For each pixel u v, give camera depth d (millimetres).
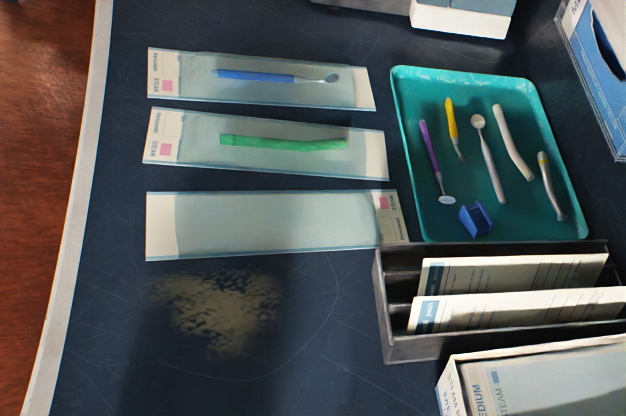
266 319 598
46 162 1571
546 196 823
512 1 941
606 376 599
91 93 691
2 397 1249
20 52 1743
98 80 704
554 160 866
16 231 1447
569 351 609
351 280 654
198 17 816
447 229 734
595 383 590
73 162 1593
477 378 546
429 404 599
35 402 500
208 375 550
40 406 499
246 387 554
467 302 579
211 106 734
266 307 605
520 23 987
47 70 1736
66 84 1728
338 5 910
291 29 862
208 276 606
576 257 650
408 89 861
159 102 713
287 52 832
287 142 719
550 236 782
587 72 689
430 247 645
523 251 700
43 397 503
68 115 1671
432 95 870
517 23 999
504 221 771
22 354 1300
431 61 921
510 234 762
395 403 588
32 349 1310
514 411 543
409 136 807
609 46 685
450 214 749
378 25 931
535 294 602
